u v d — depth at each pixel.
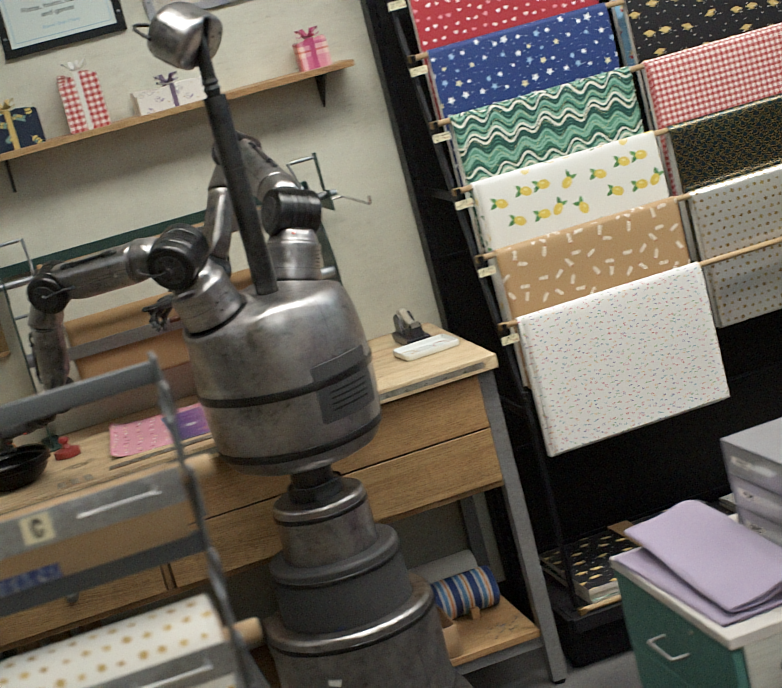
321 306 3.645
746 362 4.941
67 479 4.040
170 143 4.497
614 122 4.499
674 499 4.944
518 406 4.417
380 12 4.512
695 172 4.519
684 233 4.831
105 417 4.557
